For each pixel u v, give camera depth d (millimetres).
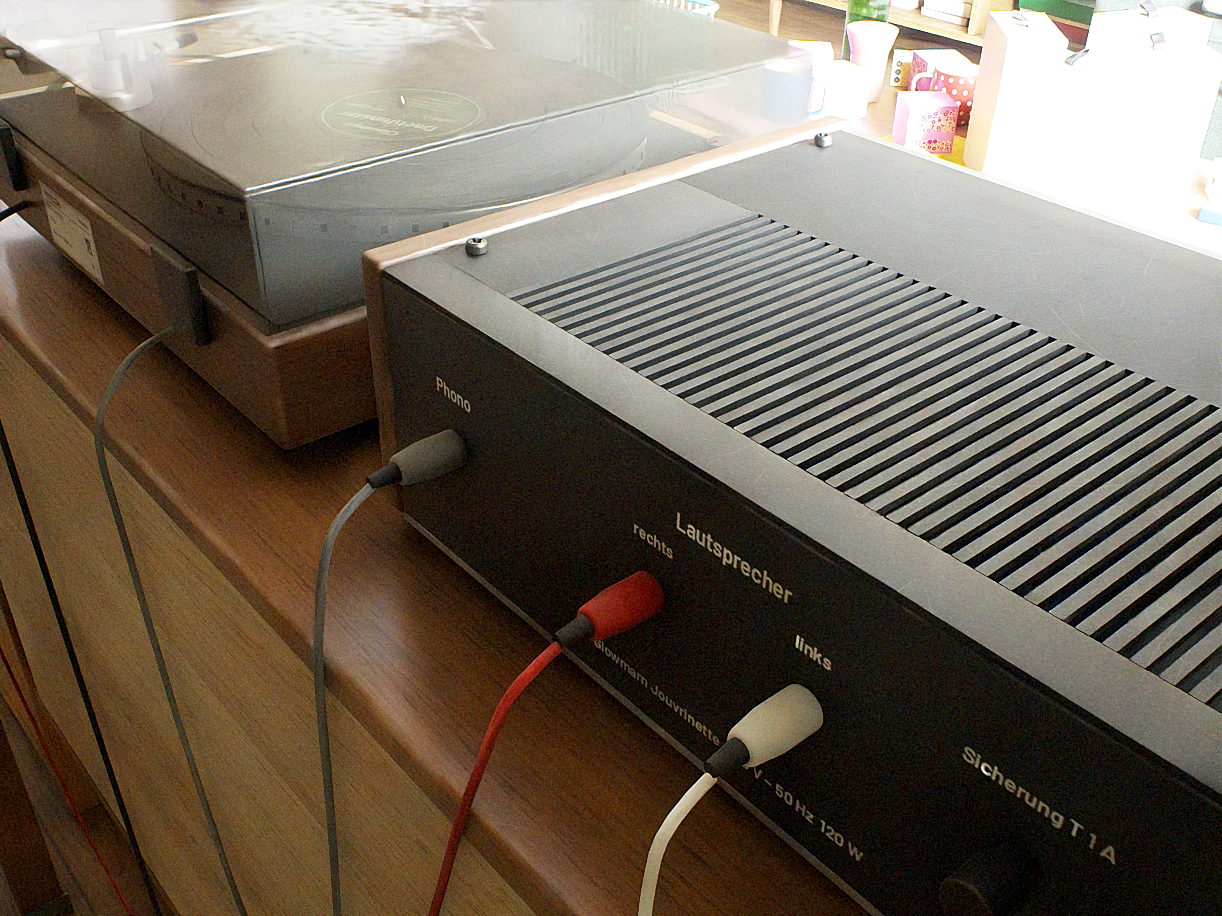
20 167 764
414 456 472
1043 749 305
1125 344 445
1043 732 303
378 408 534
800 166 591
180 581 642
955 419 399
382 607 522
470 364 458
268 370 563
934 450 384
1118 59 1629
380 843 535
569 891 405
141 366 690
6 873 1225
